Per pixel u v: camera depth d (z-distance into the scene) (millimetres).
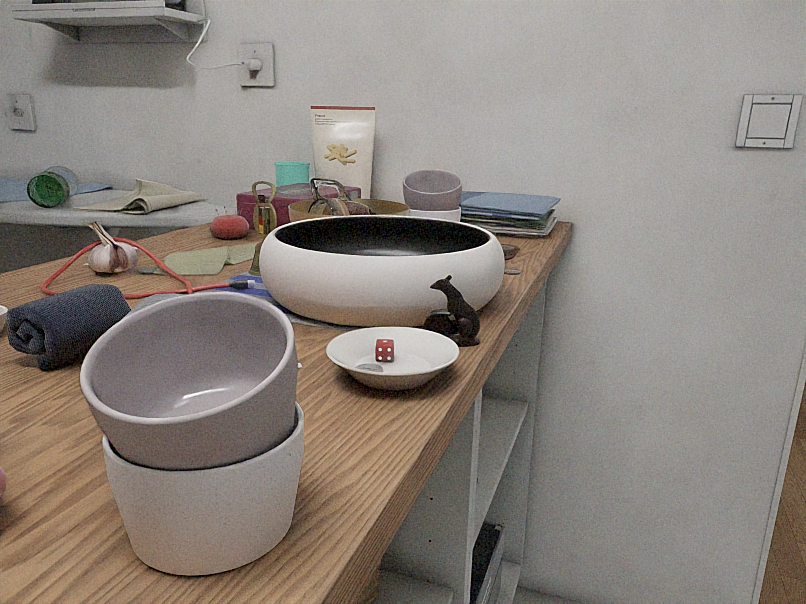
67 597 288
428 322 596
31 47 1651
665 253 1247
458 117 1317
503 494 1489
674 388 1310
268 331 334
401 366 529
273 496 302
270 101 1456
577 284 1322
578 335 1350
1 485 325
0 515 344
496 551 1317
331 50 1374
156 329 333
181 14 1382
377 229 860
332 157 1319
